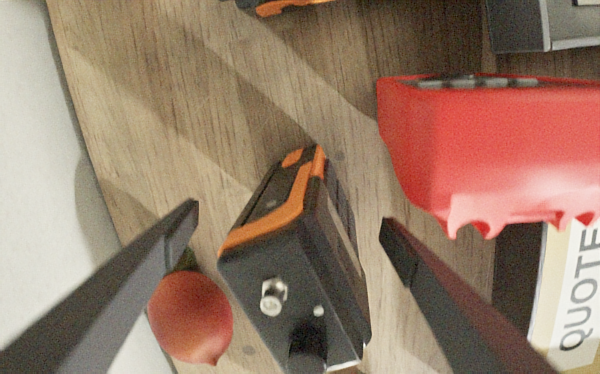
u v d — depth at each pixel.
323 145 0.221
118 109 0.229
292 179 0.163
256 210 0.143
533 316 0.177
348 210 0.203
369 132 0.214
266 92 0.214
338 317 0.113
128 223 0.259
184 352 0.206
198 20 0.204
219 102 0.220
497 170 0.083
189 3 0.201
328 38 0.199
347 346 0.116
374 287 0.251
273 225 0.113
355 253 0.162
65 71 0.225
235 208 0.243
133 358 0.277
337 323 0.113
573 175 0.080
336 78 0.206
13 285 0.181
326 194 0.149
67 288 0.223
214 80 0.215
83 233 0.249
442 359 0.267
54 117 0.233
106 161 0.244
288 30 0.200
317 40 0.200
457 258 0.235
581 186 0.081
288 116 0.217
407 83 0.145
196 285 0.226
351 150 0.219
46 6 0.229
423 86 0.124
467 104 0.079
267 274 0.109
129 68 0.219
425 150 0.088
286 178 0.170
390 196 0.226
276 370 0.292
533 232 0.169
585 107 0.073
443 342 0.072
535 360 0.052
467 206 0.091
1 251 0.177
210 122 0.225
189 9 0.202
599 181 0.080
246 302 0.114
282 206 0.127
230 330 0.224
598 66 0.179
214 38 0.206
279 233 0.107
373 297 0.254
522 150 0.079
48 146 0.225
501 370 0.051
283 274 0.109
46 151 0.223
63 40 0.217
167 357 0.327
